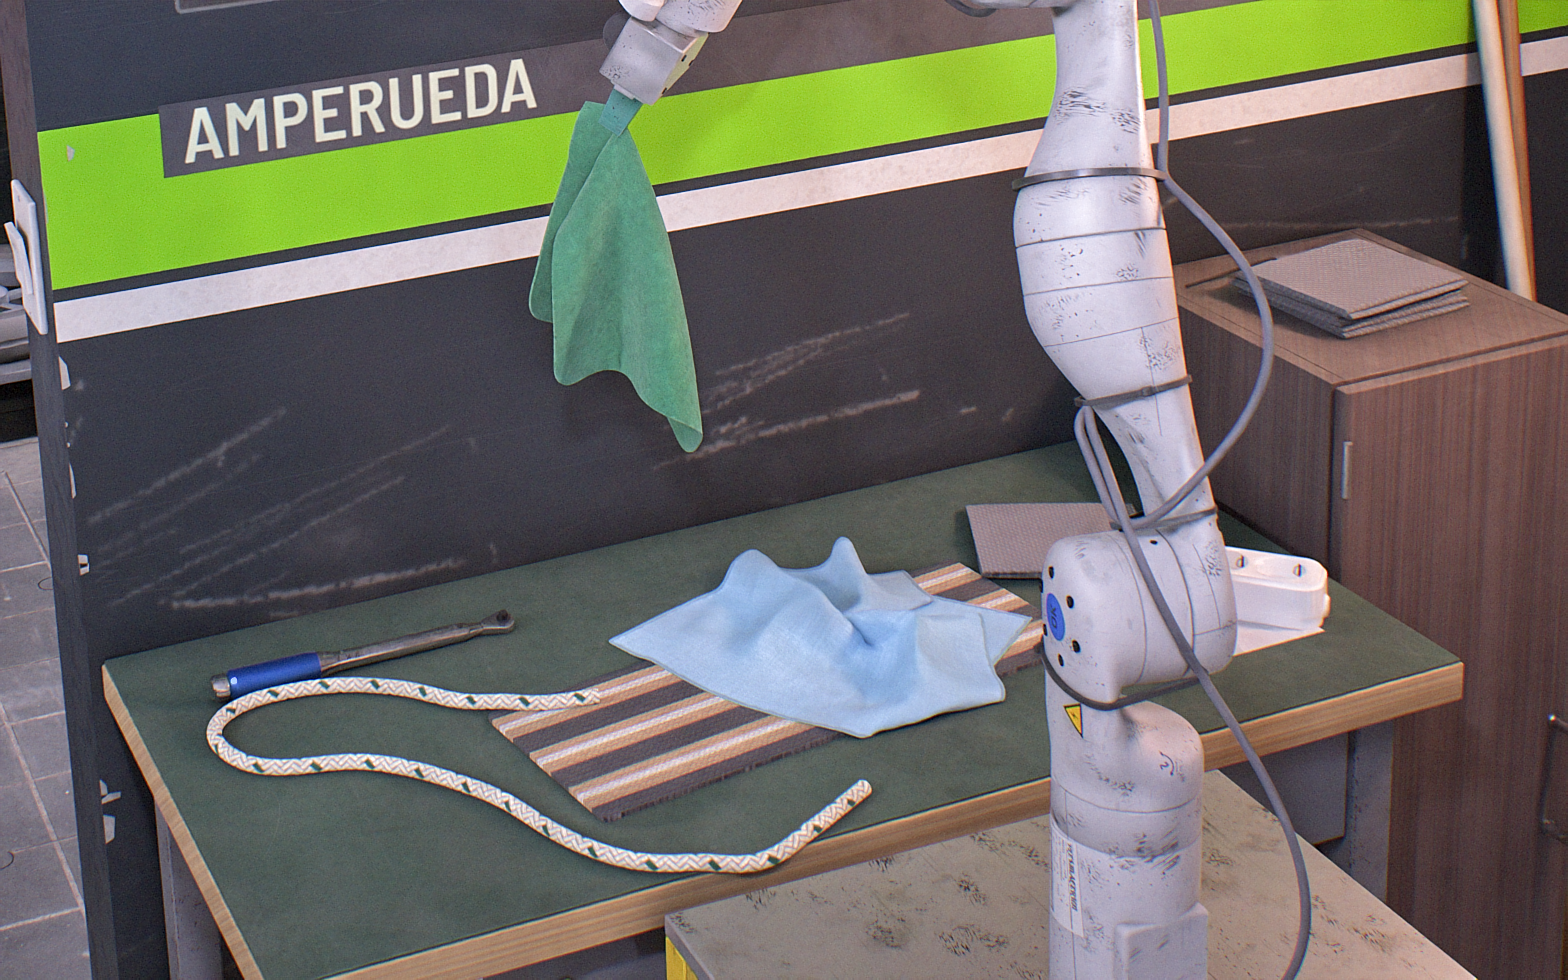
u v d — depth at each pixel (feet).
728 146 7.329
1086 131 5.092
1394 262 7.632
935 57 7.523
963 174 7.649
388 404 7.104
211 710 6.634
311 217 6.897
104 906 7.251
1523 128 8.245
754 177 7.383
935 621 6.664
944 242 7.677
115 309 6.746
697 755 6.271
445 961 5.605
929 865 5.785
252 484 7.003
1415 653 6.598
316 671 6.718
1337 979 5.309
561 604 7.103
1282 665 6.574
